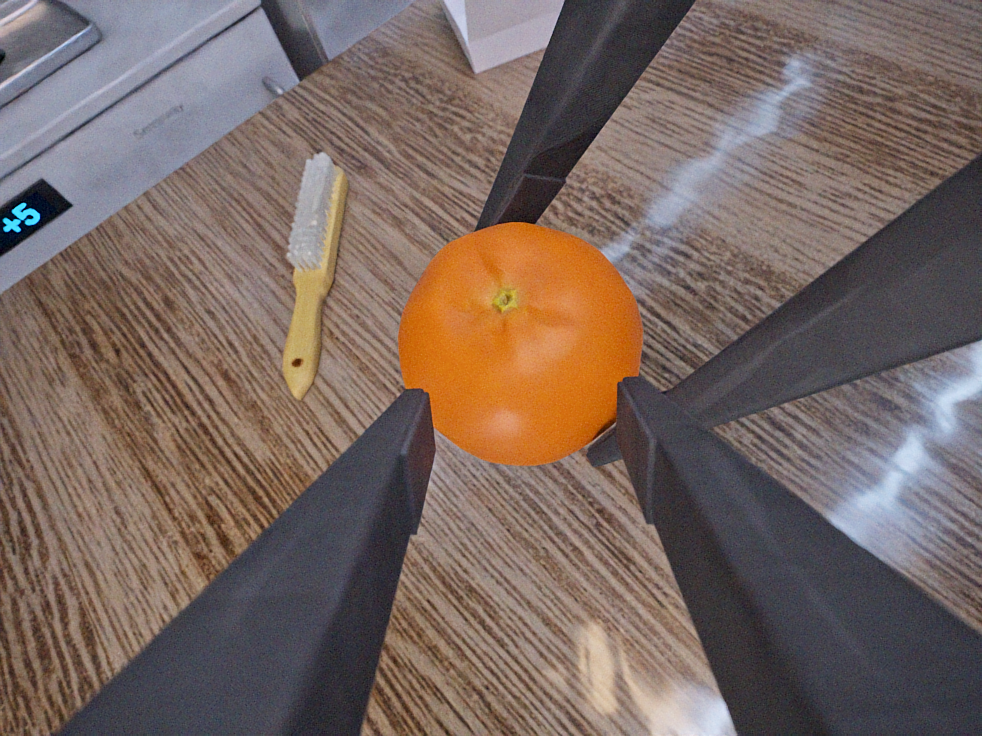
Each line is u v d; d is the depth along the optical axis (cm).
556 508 43.9
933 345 8.0
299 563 6.2
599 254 13.9
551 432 12.8
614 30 11.8
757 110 59.3
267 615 5.5
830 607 5.1
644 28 12.0
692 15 68.0
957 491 39.9
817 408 44.1
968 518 39.0
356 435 49.7
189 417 53.5
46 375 58.8
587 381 12.5
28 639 46.2
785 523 6.3
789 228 52.1
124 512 50.0
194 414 53.5
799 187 54.0
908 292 8.2
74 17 82.1
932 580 37.7
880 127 55.7
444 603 42.1
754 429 44.2
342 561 6.2
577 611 40.4
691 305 50.1
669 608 39.5
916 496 40.1
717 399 10.8
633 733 36.6
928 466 40.9
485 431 13.0
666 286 51.4
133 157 80.7
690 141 58.9
